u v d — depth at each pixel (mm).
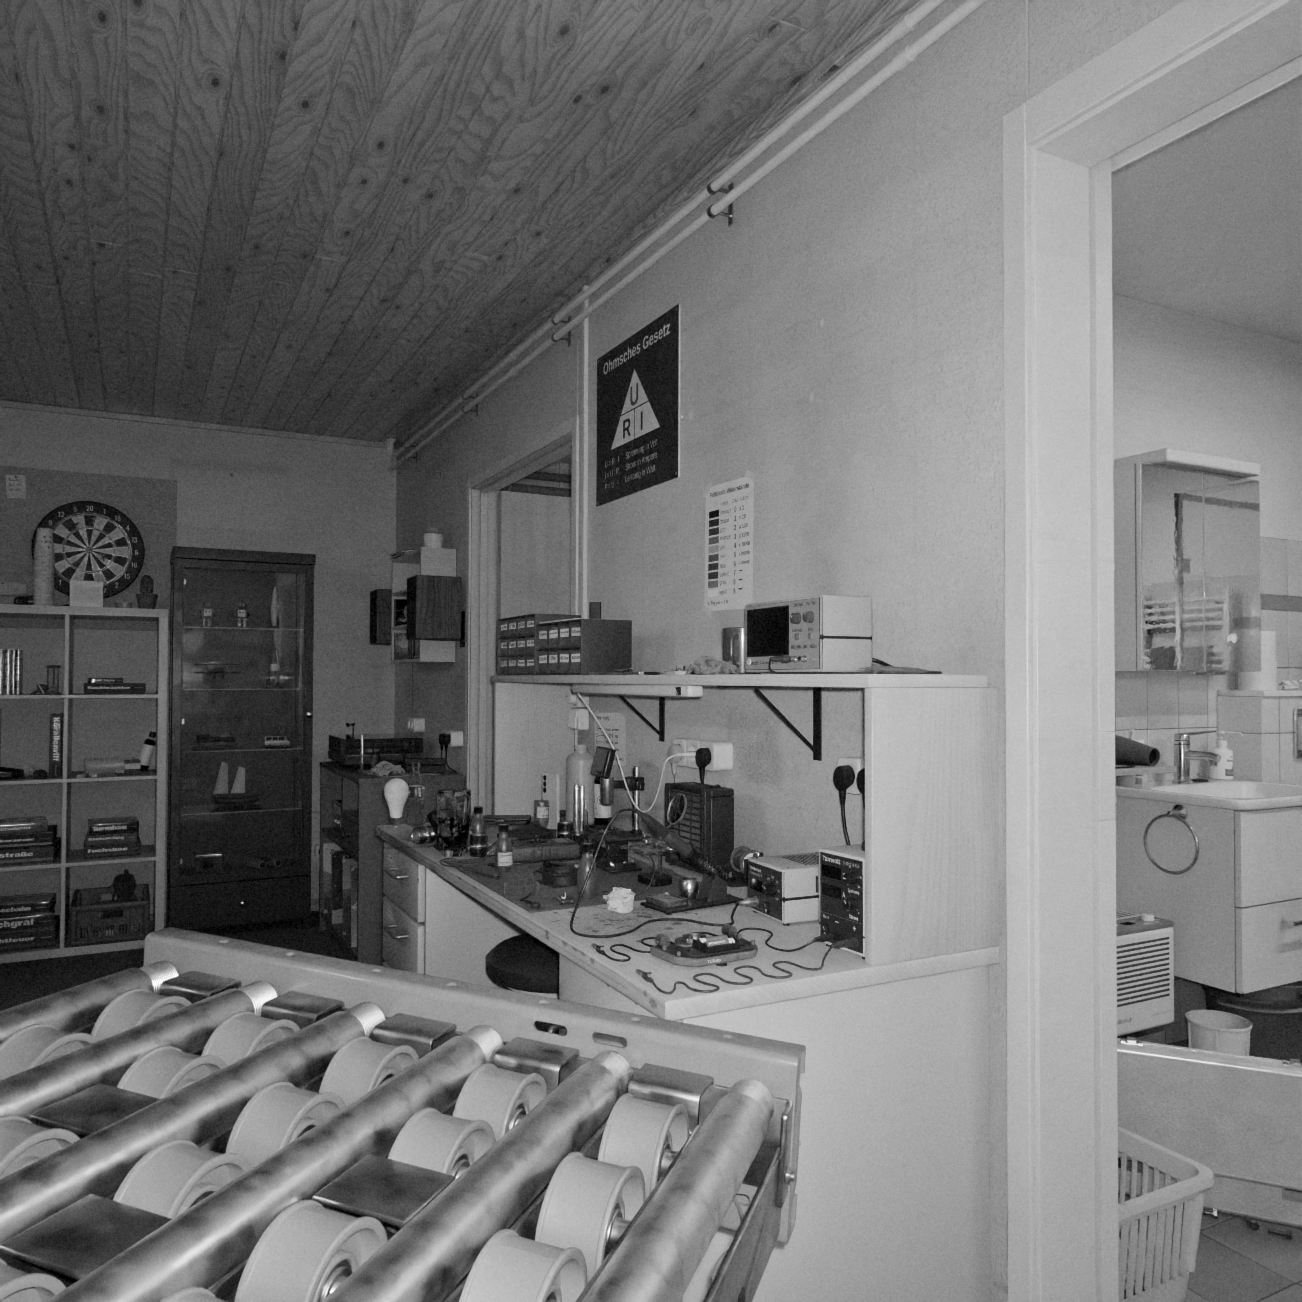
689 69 2011
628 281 2670
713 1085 1081
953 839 1506
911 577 1763
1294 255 2880
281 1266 724
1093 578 1588
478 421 4001
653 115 2175
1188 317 3334
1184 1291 1871
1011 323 1552
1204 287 3116
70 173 2434
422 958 2434
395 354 3788
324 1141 872
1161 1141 2190
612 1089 1044
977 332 1632
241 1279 723
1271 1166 2106
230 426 4857
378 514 5201
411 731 4692
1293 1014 2865
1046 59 1514
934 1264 1491
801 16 1848
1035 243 1528
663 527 2591
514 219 2670
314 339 3623
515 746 2951
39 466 4505
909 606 1766
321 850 4626
